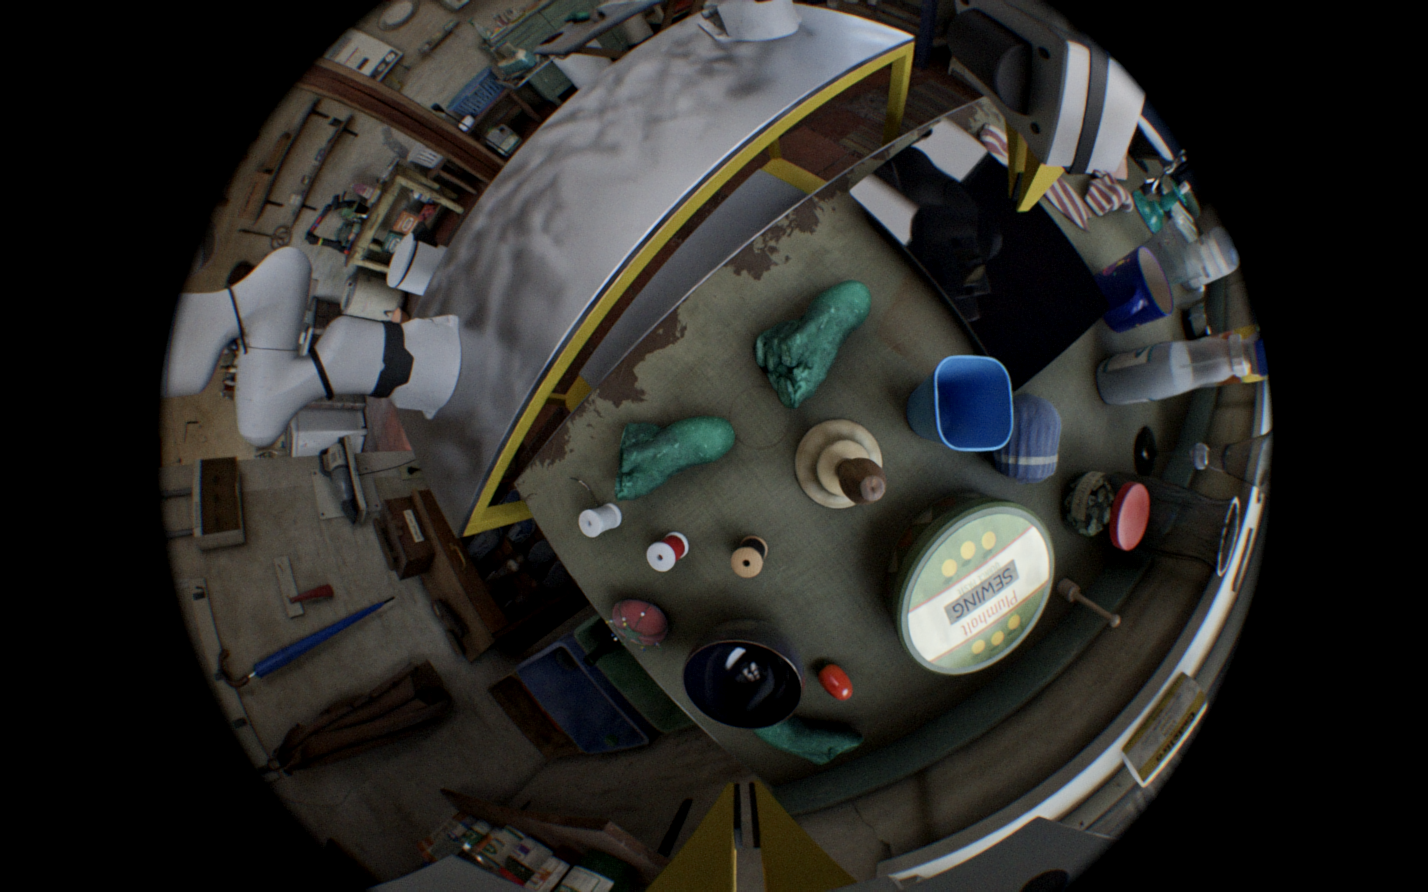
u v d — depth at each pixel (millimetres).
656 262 1304
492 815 301
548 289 387
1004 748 171
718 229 906
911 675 286
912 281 275
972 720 228
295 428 1372
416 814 298
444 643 893
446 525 998
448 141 533
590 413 373
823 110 1053
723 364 330
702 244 921
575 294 374
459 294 446
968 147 177
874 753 290
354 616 594
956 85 794
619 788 530
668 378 346
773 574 325
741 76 300
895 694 291
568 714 797
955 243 222
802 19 255
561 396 1167
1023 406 208
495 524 545
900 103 392
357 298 1441
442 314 462
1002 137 183
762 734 294
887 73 912
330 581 599
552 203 386
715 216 906
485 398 424
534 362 394
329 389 244
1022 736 165
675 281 948
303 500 616
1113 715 79
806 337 258
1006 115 65
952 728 240
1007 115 64
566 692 854
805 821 254
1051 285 180
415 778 410
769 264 313
